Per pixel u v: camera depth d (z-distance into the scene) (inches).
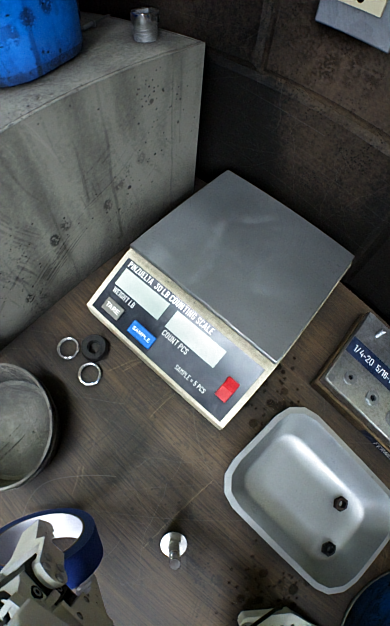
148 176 12.92
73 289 14.66
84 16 10.80
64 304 14.36
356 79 8.42
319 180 12.86
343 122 10.10
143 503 11.21
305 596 9.68
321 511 10.58
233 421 12.46
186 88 10.44
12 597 3.93
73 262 13.33
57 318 14.09
